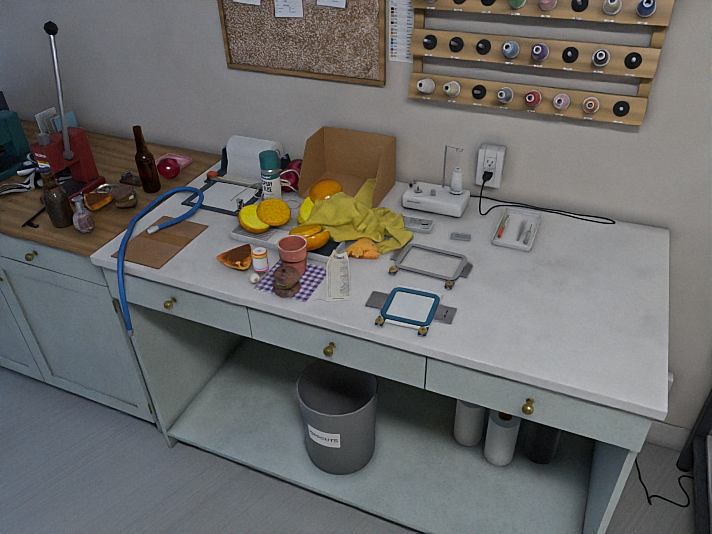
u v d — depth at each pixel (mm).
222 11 1901
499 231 1715
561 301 1474
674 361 1971
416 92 1758
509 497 1926
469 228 1757
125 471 2156
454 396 1429
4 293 2133
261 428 2177
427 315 1438
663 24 1412
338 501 2038
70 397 2451
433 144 1883
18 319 2201
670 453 2162
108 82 2286
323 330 1486
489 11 1550
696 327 1871
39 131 2363
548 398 1313
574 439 2104
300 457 2070
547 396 1310
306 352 1561
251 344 2541
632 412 1241
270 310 1502
